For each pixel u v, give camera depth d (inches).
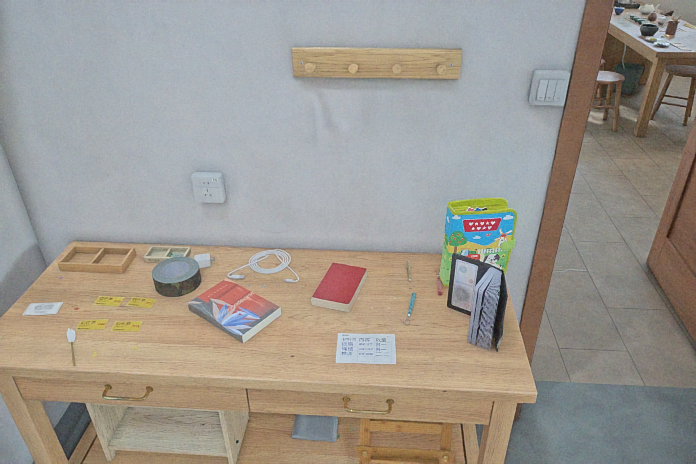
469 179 63.00
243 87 59.19
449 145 60.98
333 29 55.33
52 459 63.47
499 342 49.52
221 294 60.01
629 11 215.23
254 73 58.30
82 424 83.03
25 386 56.73
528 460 77.25
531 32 54.11
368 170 63.32
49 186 67.62
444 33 54.76
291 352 53.90
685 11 237.83
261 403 55.47
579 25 53.45
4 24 57.48
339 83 58.20
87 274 65.18
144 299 61.05
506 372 51.46
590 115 194.92
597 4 51.92
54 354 53.90
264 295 61.55
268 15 55.07
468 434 73.10
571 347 96.25
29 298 61.39
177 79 59.26
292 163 63.56
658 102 187.81
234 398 55.36
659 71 166.54
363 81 57.90
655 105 188.62
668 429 81.51
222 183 65.00
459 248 59.89
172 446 68.64
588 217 134.34
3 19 57.21
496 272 53.15
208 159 64.07
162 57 58.11
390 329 56.63
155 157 64.44
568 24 53.48
